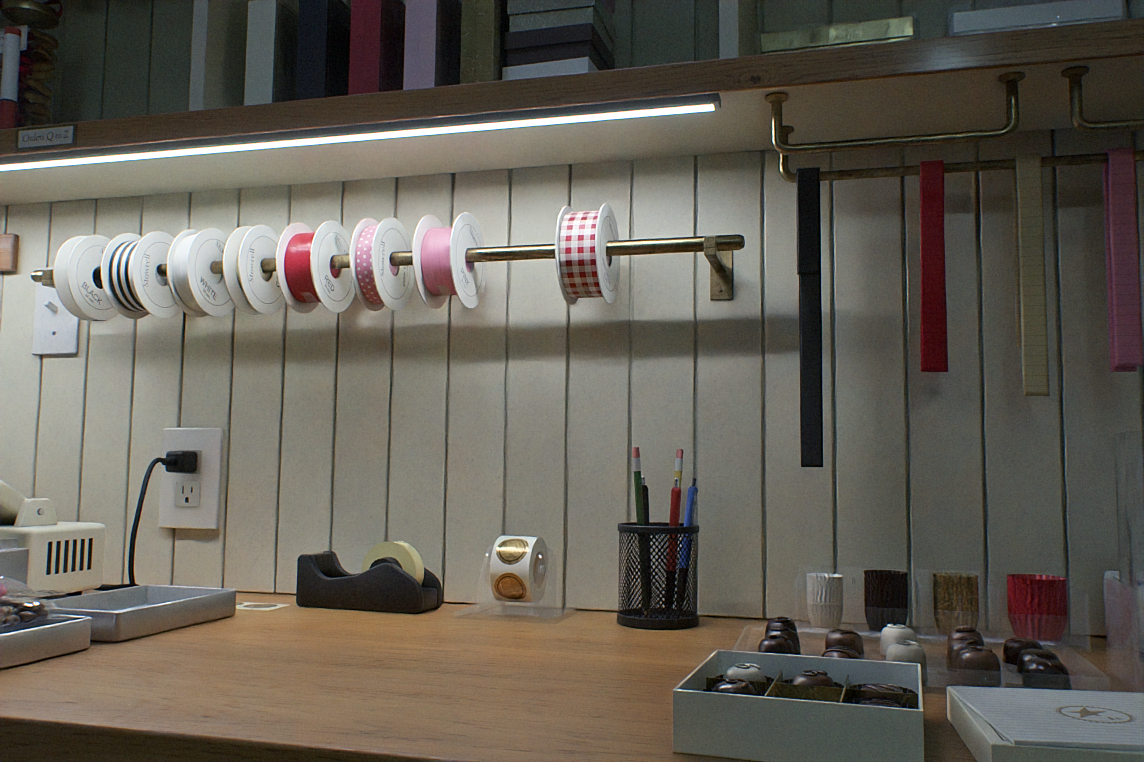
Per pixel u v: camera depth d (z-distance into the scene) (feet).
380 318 3.830
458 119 3.160
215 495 3.930
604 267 3.271
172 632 2.943
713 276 3.486
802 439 3.184
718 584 3.396
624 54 3.659
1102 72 2.772
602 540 3.518
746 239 3.476
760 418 3.409
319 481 3.838
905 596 3.020
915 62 2.750
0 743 1.948
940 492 3.232
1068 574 3.116
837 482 3.323
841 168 3.410
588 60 3.180
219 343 4.013
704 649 2.774
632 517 3.497
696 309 3.525
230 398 3.989
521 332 3.670
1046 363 2.955
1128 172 2.931
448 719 1.971
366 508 3.774
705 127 3.257
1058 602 2.876
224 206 4.065
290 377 3.912
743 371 3.438
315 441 3.858
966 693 1.935
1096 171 3.192
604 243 3.282
